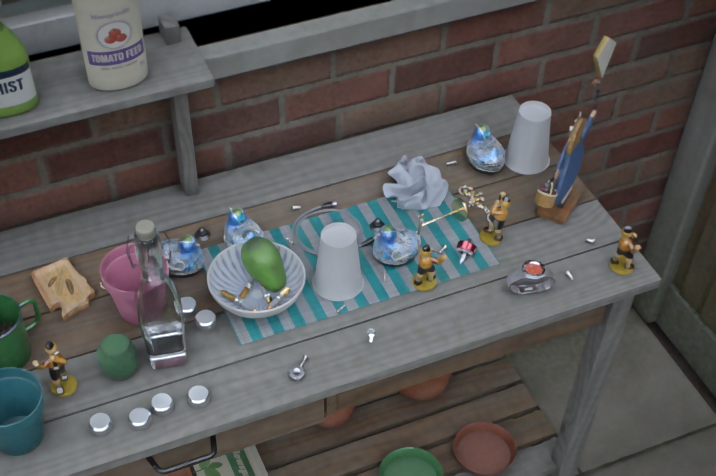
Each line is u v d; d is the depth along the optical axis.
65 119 1.666
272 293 1.868
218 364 1.787
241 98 1.981
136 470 1.781
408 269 1.921
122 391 1.750
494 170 2.059
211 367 1.783
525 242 1.969
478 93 2.212
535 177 2.075
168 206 2.011
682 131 2.572
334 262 1.813
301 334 1.828
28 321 1.836
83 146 1.920
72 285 1.880
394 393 2.550
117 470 1.760
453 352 1.826
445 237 1.971
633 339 2.945
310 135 2.114
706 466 2.698
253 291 1.872
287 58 1.912
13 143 1.858
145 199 2.022
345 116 2.114
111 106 1.682
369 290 1.889
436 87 2.153
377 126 2.167
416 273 1.906
